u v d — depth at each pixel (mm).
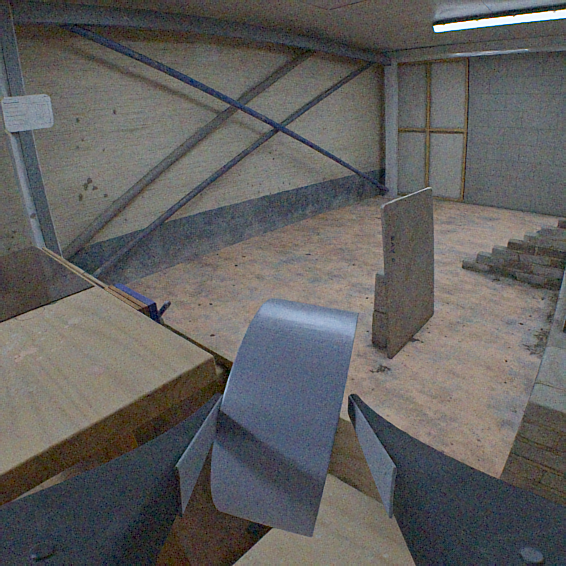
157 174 2940
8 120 1851
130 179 2899
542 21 2923
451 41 4021
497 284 2550
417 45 4352
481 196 4898
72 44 2265
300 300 2564
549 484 896
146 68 2729
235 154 3634
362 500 301
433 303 2195
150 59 2483
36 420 415
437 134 5094
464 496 73
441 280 2693
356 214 4768
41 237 2200
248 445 148
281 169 4165
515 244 2510
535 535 56
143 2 2333
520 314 2127
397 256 1737
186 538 1038
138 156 2898
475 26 3000
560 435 841
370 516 286
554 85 3732
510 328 1996
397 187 5684
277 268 3161
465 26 3048
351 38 4016
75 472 1282
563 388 899
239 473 150
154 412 478
